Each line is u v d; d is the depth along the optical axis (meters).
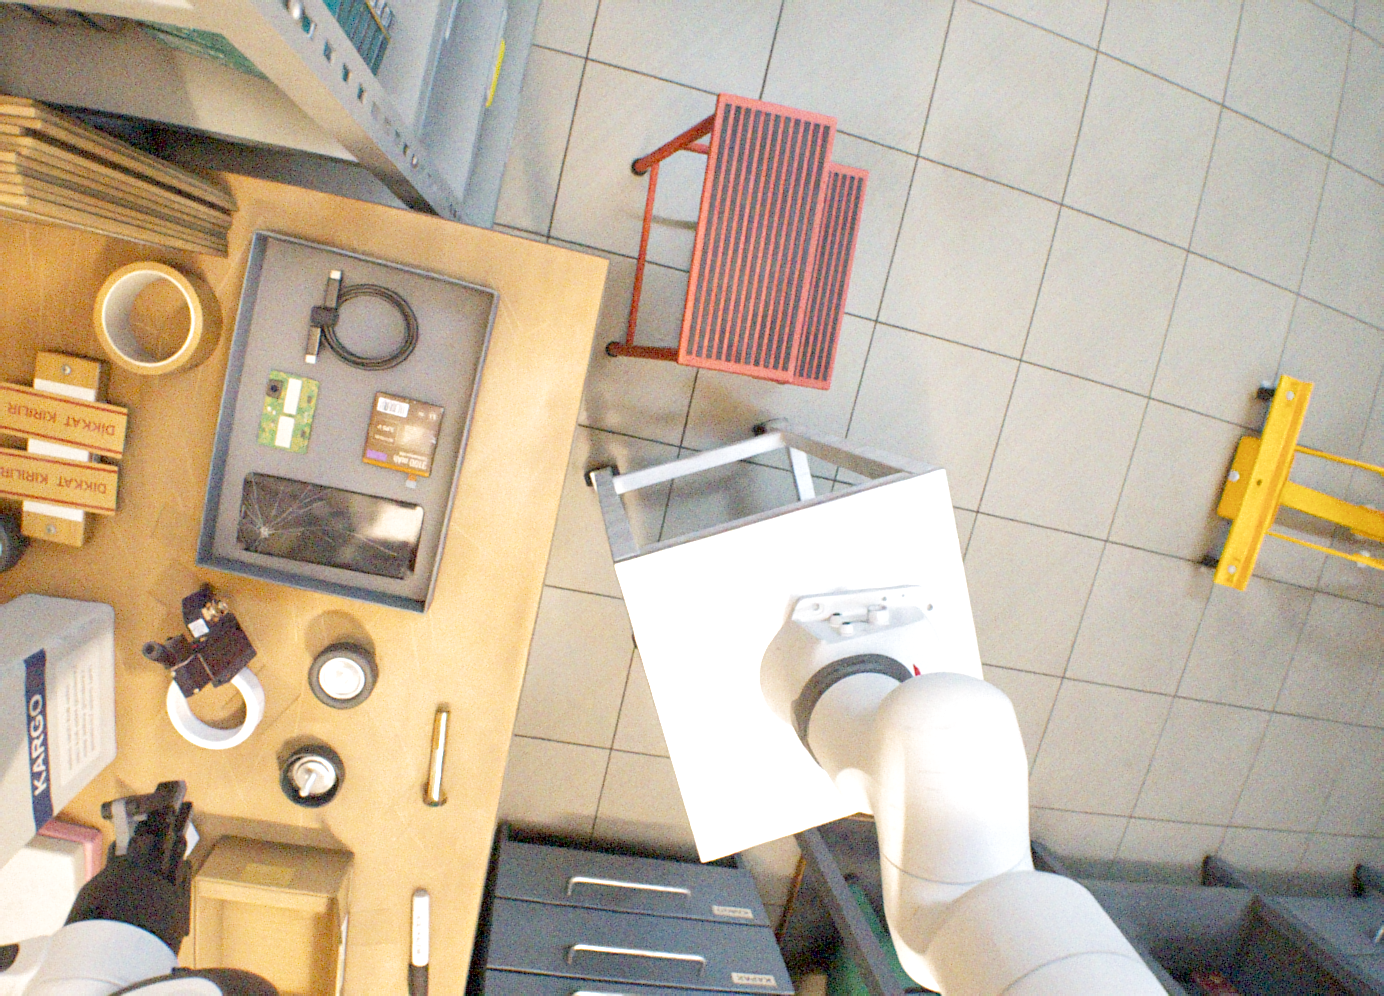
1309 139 1.710
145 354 0.692
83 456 0.685
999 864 0.552
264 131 0.666
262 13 0.340
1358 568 1.966
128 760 0.767
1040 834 1.971
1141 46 1.613
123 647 0.745
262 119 0.664
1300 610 1.960
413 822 0.823
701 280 1.124
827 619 0.899
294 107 0.666
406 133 0.656
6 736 0.575
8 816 0.581
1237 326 1.774
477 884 0.848
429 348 0.731
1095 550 1.831
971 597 1.808
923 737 0.545
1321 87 1.689
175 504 0.727
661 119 1.513
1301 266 1.770
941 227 1.631
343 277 0.708
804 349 1.386
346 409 0.731
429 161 0.769
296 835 0.808
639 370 1.602
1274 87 1.673
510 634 0.798
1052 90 1.606
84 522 0.699
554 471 0.773
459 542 0.773
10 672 0.575
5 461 0.674
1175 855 2.057
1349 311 1.813
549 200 1.513
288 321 0.708
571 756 1.745
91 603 0.725
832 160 1.574
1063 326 1.712
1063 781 1.948
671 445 1.643
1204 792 2.028
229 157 0.979
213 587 0.747
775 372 1.168
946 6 1.542
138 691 0.755
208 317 0.671
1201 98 1.654
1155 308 1.735
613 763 1.763
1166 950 1.879
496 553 0.780
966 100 1.586
